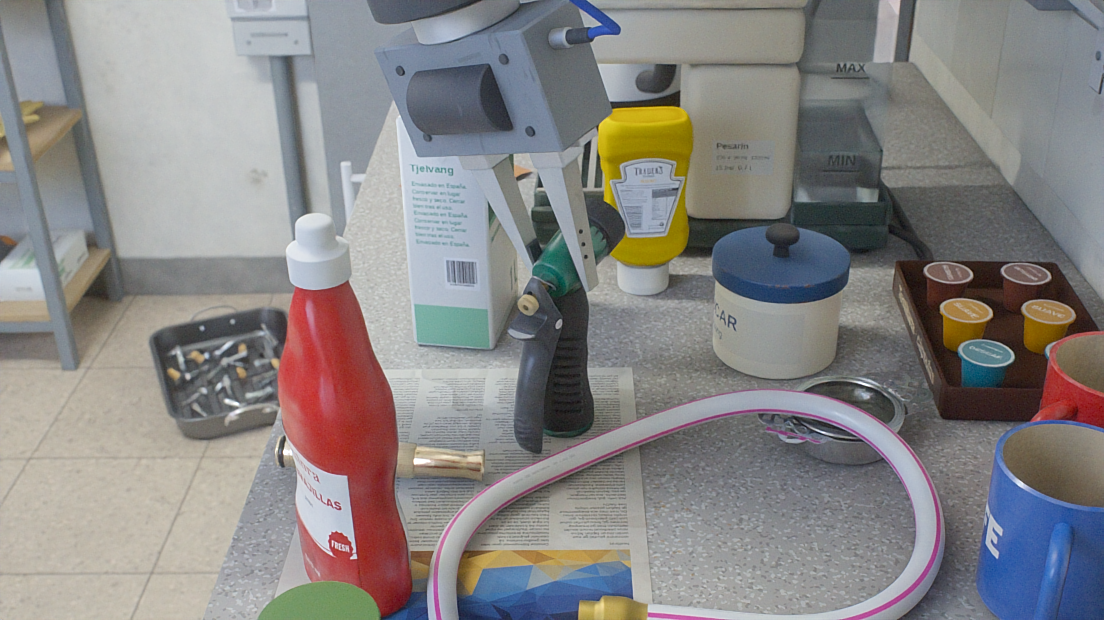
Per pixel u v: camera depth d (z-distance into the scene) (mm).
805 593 688
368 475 626
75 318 2880
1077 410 707
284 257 2921
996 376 839
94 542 2165
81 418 2510
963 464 790
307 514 666
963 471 784
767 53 970
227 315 2741
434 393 875
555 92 680
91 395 2586
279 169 2814
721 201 1032
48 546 2158
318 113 2748
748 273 858
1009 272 949
